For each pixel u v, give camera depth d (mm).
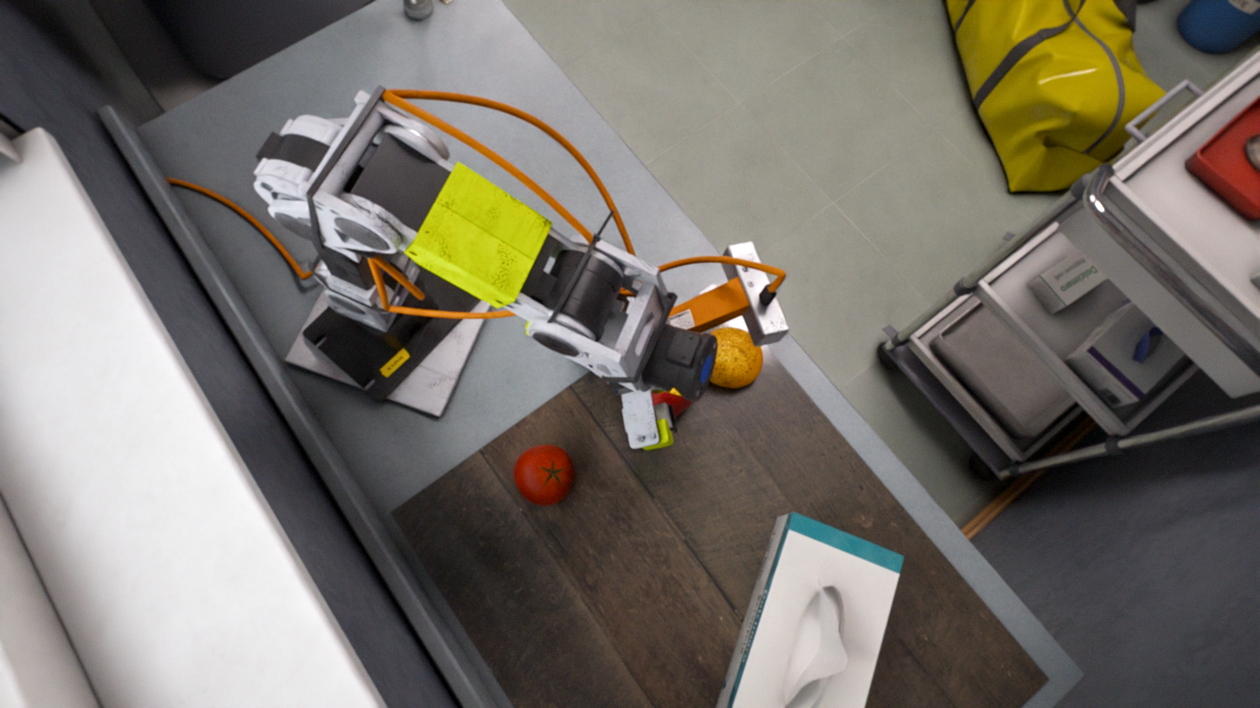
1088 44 1625
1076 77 1613
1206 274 875
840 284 1772
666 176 1859
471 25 941
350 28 935
